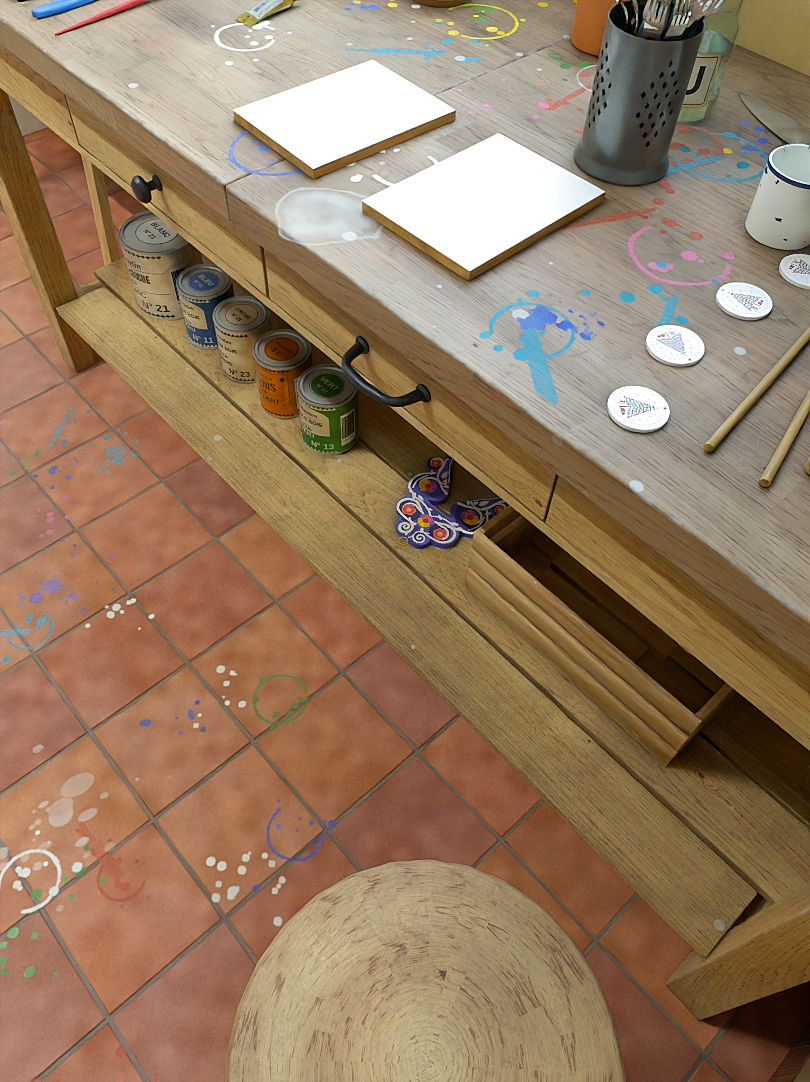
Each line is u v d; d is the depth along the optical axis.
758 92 1.002
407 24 1.082
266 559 1.647
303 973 0.682
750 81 1.018
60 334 1.851
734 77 1.022
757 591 0.589
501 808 1.371
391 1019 0.665
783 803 1.200
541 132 0.933
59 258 1.724
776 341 0.735
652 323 0.745
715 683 1.295
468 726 1.453
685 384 0.700
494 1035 0.661
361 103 0.935
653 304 0.760
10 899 1.267
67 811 1.348
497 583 1.301
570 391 0.691
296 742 1.427
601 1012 0.672
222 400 1.639
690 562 0.626
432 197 0.830
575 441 0.658
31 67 1.070
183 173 0.909
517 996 0.677
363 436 1.593
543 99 0.977
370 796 1.376
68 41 1.028
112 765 1.397
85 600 1.581
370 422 1.615
